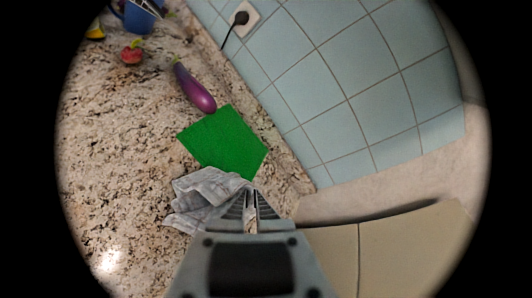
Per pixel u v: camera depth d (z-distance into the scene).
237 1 0.259
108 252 0.084
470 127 0.158
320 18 0.225
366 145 0.326
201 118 0.298
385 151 0.308
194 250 0.053
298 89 0.334
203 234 0.067
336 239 0.421
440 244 0.167
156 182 0.179
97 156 0.115
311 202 0.525
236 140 0.359
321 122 0.352
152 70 0.225
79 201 0.078
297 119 0.377
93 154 0.110
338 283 0.277
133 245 0.115
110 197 0.116
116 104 0.153
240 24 0.293
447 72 0.149
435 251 0.166
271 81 0.351
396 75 0.216
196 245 0.057
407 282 0.164
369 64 0.234
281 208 0.389
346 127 0.329
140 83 0.198
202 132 0.286
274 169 0.437
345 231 0.426
